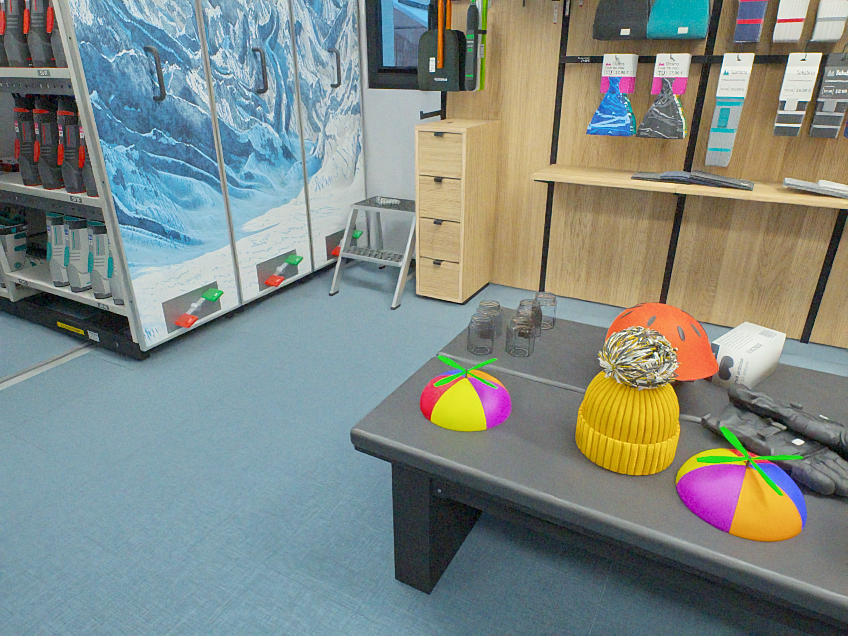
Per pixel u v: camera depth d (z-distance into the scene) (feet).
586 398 3.886
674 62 7.545
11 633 4.354
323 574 4.834
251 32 8.302
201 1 7.495
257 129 8.771
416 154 9.196
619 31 7.668
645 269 9.405
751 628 4.360
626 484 3.645
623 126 8.072
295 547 5.102
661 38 7.654
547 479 3.692
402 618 4.453
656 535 3.272
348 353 8.425
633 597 4.614
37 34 6.691
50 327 8.936
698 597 4.611
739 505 3.252
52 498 5.685
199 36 7.570
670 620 4.425
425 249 9.792
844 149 7.575
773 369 4.898
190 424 6.818
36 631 4.368
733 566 3.091
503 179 10.031
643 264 9.391
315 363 8.156
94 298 8.106
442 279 9.846
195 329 8.688
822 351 8.405
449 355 5.239
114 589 4.709
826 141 7.637
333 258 11.108
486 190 9.780
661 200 8.901
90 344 8.689
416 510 4.309
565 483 3.656
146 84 7.064
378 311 9.804
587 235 9.668
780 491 3.151
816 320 8.464
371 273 11.519
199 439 6.550
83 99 6.499
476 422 4.153
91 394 7.436
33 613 4.509
